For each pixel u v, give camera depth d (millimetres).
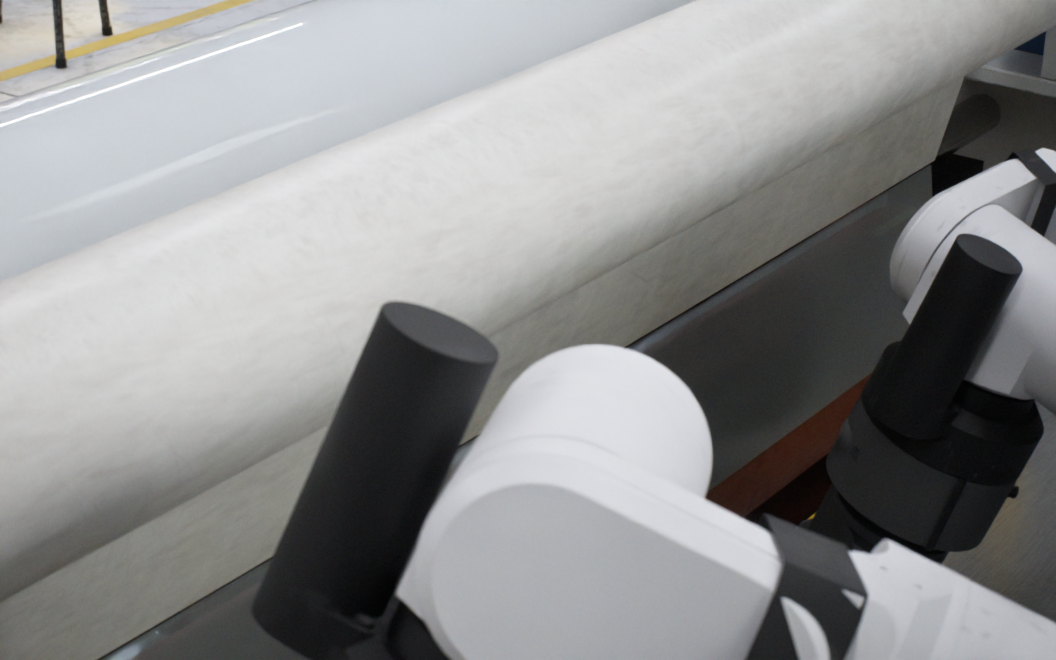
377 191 934
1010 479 1216
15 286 821
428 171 958
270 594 684
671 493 624
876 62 1231
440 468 673
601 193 1027
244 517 1075
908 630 626
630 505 614
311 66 1274
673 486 630
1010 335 1176
